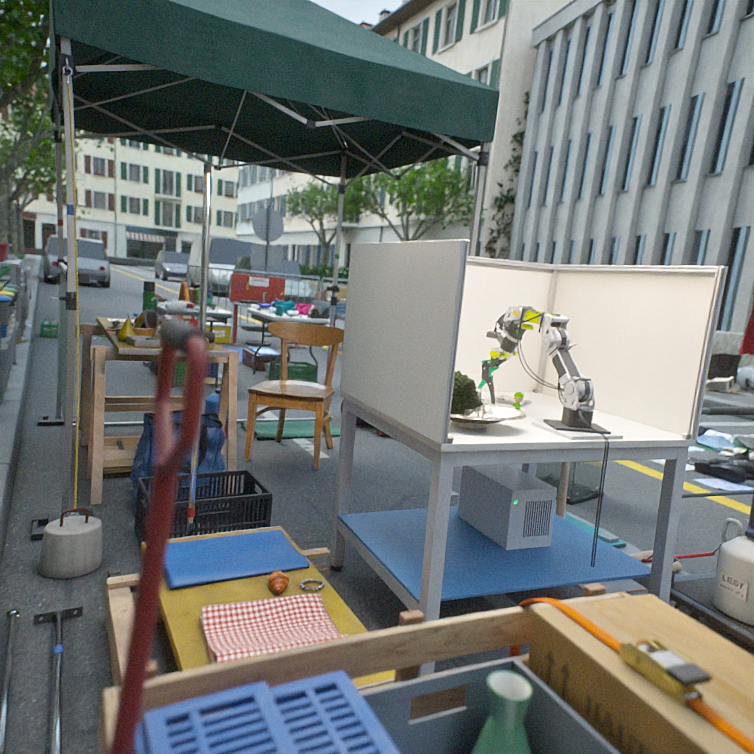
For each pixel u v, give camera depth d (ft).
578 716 3.397
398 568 7.144
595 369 8.788
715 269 7.229
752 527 8.781
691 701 3.129
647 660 3.249
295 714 2.981
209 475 9.801
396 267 6.987
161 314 20.869
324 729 2.906
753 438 19.391
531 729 3.668
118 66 8.832
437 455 6.213
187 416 1.819
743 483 15.180
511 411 7.133
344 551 8.664
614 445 6.978
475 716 3.723
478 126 11.151
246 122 15.608
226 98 14.780
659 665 3.191
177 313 19.474
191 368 1.804
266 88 9.524
